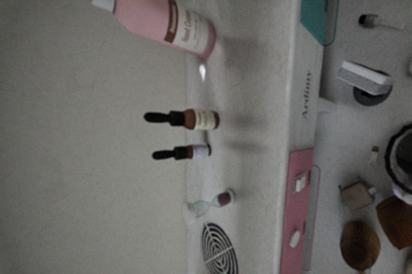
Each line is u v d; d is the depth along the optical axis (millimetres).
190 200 349
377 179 328
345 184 367
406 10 285
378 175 327
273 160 202
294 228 234
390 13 299
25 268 213
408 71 277
